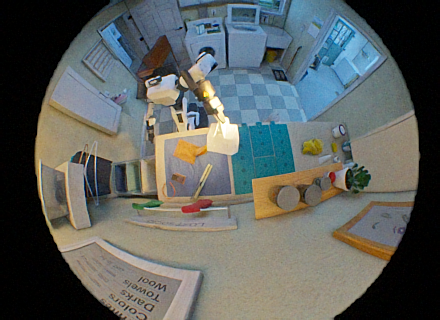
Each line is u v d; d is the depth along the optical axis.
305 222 0.348
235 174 0.970
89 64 0.382
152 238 0.326
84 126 0.636
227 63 2.235
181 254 0.255
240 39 1.451
